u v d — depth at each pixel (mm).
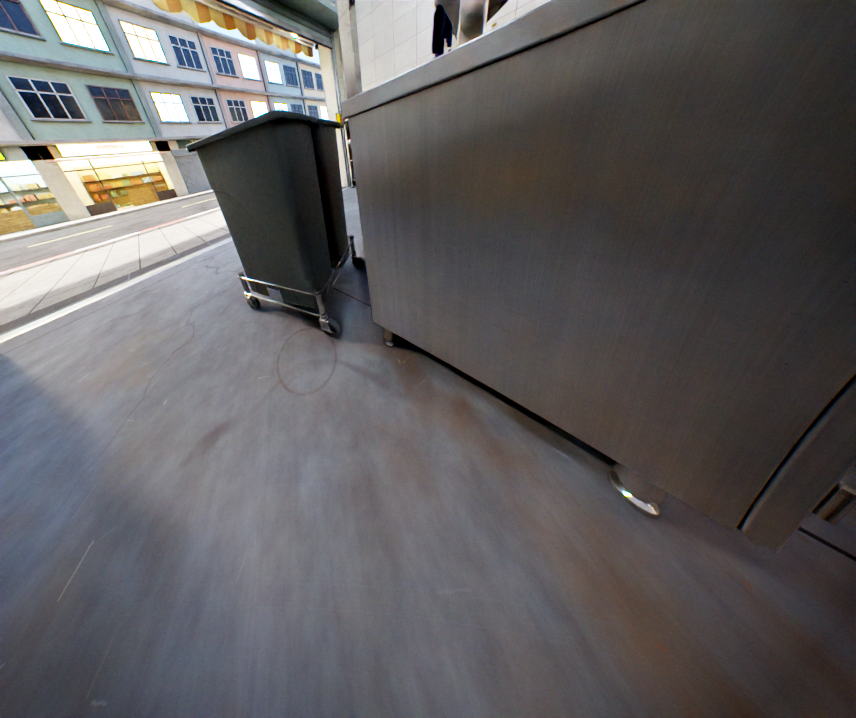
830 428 234
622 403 318
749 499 282
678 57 208
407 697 288
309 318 864
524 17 250
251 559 380
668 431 300
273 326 861
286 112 525
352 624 322
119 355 891
